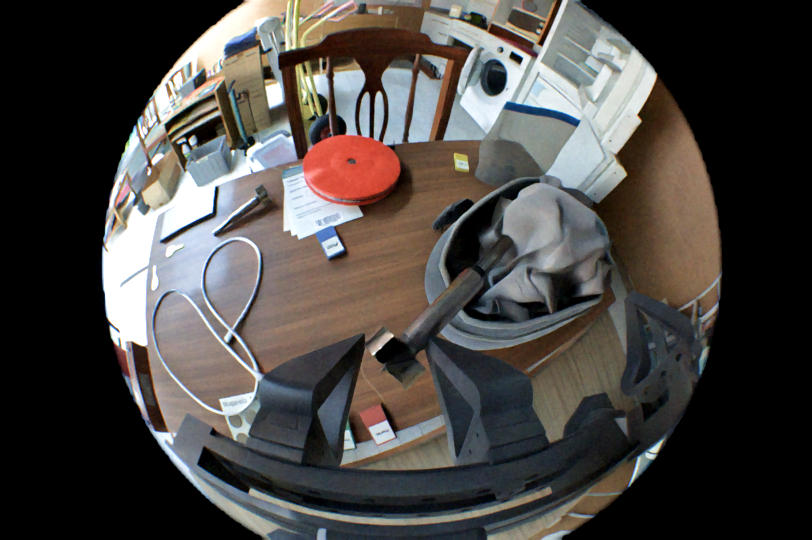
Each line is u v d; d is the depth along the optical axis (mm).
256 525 133
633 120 424
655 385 54
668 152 720
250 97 1144
